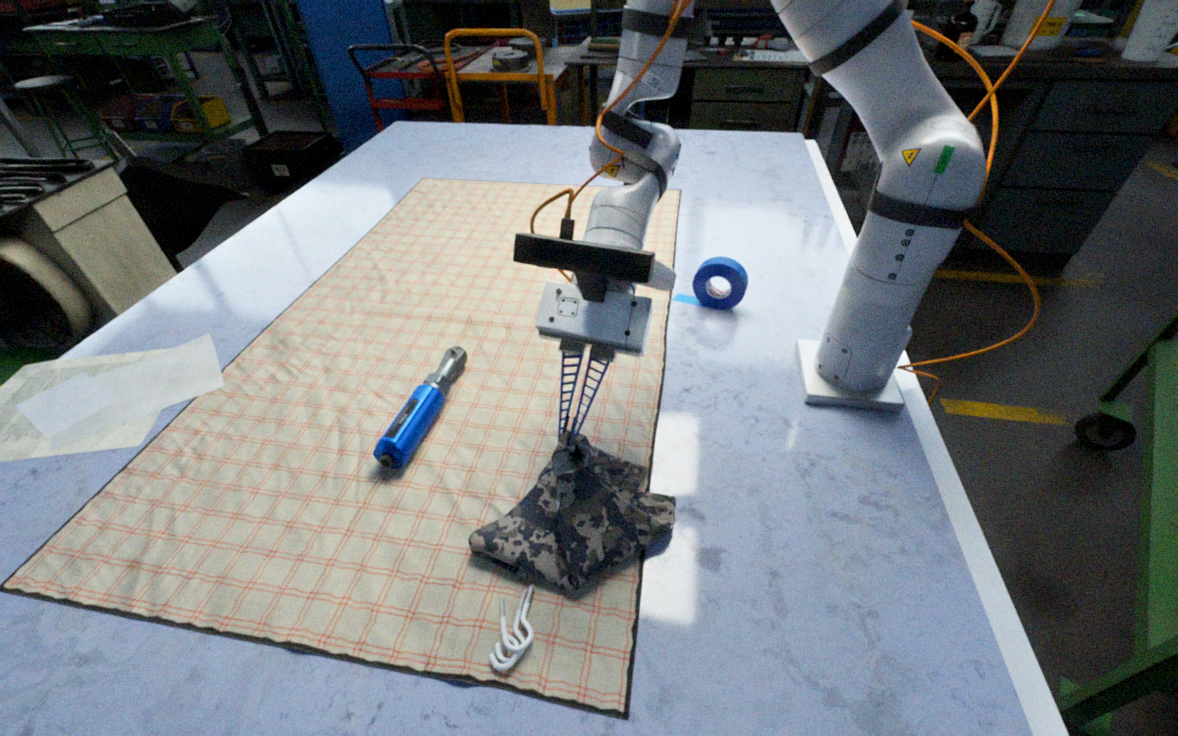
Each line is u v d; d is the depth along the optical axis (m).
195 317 0.911
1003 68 2.050
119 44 3.377
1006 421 1.827
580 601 0.521
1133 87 2.025
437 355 0.814
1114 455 1.706
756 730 0.437
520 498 0.613
